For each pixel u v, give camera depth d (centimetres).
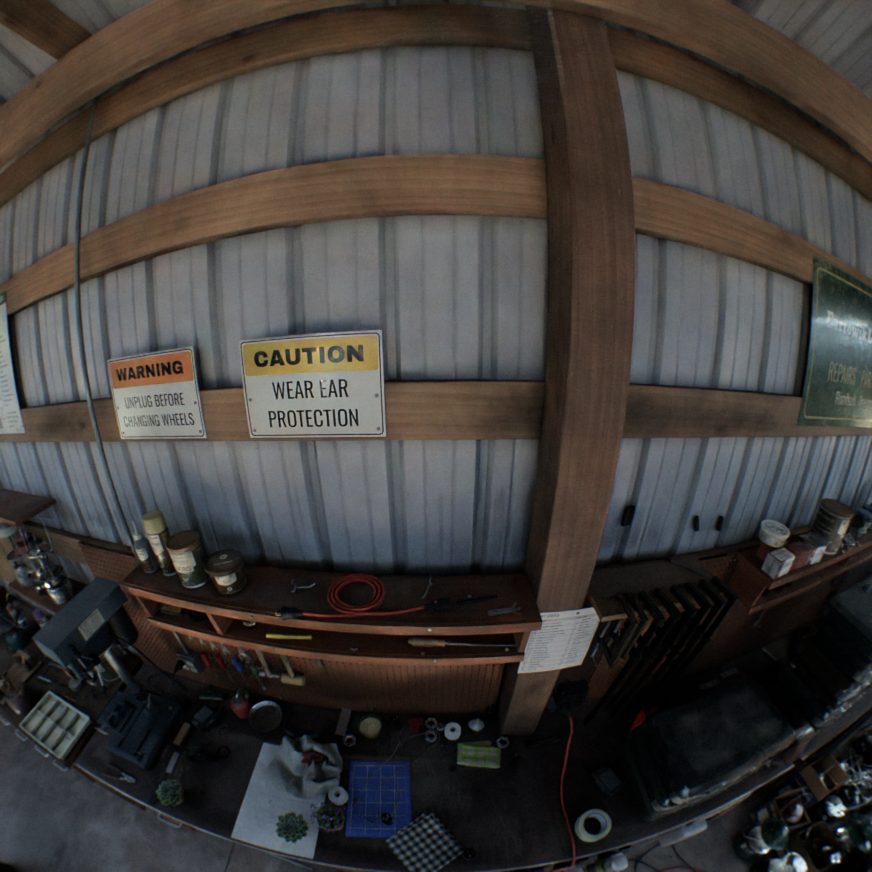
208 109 56.0
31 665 83.3
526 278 71.7
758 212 60.6
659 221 62.1
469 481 87.1
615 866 49.8
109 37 28.1
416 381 76.2
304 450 86.4
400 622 72.8
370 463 86.0
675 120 54.8
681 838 55.9
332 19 45.7
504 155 62.5
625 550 94.1
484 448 86.3
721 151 55.9
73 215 62.0
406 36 48.6
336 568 96.7
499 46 51.1
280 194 62.5
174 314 74.3
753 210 60.6
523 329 75.4
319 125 60.0
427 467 86.3
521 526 91.2
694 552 94.7
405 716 112.7
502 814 71.3
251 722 100.6
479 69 55.8
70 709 75.9
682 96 51.7
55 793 65.3
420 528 91.7
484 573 96.7
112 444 86.0
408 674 104.4
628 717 100.1
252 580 84.0
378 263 71.3
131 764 66.5
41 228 61.6
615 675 107.1
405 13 45.6
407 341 76.7
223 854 78.0
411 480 87.3
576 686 92.0
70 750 58.8
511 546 93.3
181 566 75.1
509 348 76.8
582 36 37.4
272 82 54.8
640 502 88.9
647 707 91.2
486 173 61.1
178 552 74.0
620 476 86.3
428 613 75.6
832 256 57.5
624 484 87.1
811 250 58.4
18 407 78.1
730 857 53.4
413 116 59.6
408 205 63.8
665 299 71.6
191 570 76.6
